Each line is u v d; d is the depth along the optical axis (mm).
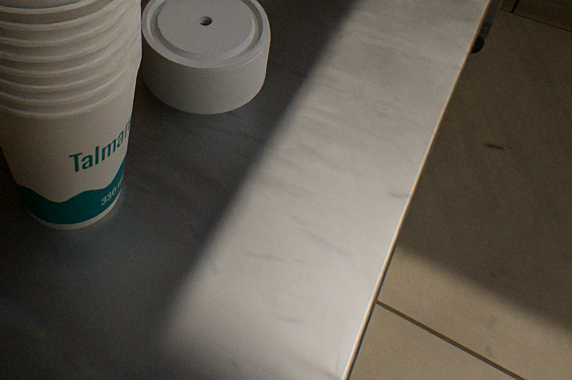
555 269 653
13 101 321
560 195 708
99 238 403
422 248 660
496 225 681
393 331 606
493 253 660
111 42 315
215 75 446
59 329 368
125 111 360
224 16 476
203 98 459
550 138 756
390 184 435
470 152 739
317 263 397
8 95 321
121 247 400
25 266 391
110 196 403
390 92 488
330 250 402
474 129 761
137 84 486
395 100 483
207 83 450
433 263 650
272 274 391
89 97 324
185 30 465
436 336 605
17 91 318
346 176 438
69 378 352
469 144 746
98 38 307
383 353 594
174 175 434
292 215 417
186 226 410
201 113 469
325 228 412
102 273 389
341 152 450
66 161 355
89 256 396
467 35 531
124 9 311
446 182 712
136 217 413
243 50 459
